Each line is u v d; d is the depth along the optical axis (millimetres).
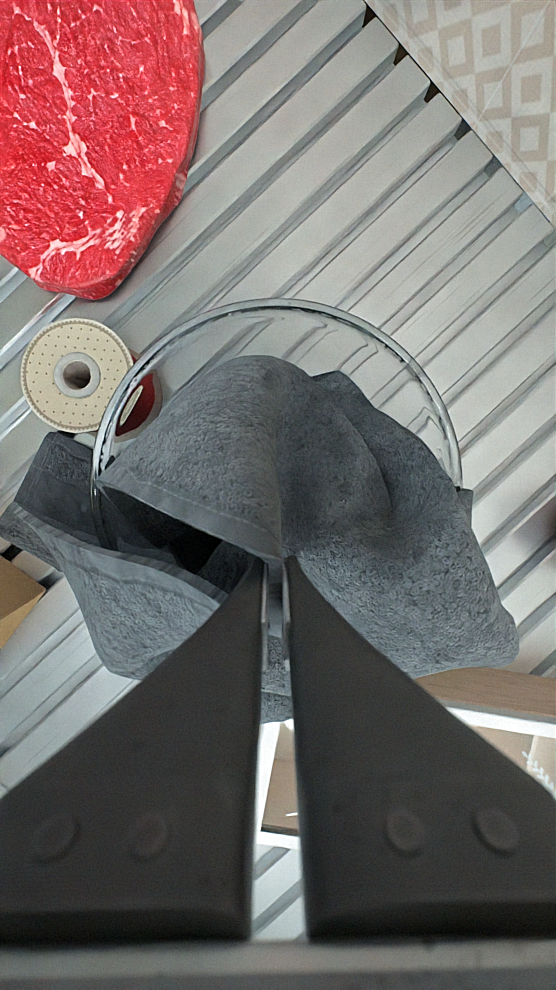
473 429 270
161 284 260
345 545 159
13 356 260
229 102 243
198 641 77
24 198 226
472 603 141
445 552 142
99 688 261
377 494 178
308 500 180
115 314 250
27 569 256
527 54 199
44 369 205
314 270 261
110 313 248
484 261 252
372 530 166
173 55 226
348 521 168
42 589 254
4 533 228
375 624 154
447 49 226
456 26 214
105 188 228
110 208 229
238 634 79
